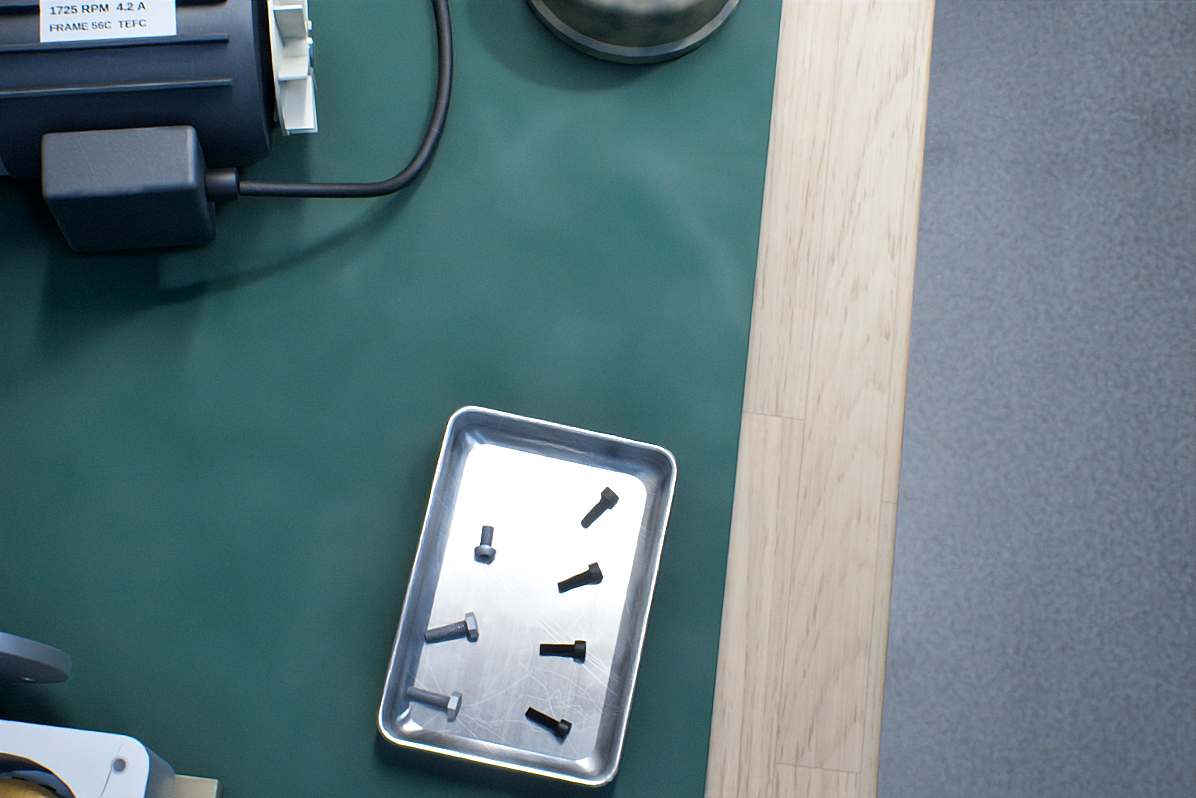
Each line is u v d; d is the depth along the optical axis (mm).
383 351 941
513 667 896
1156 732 1826
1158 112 2015
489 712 890
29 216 950
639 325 953
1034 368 1924
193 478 917
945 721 1817
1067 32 2035
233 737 883
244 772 879
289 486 919
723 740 900
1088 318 1943
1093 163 1993
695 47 997
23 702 882
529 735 888
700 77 994
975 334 1931
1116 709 1830
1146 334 1942
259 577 905
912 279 973
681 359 949
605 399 941
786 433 945
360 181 966
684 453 935
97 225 888
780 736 902
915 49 1010
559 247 962
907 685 1825
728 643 913
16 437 917
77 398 925
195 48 864
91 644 892
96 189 856
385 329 944
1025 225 1969
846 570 927
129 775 781
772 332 960
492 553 903
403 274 953
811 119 995
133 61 862
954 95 2006
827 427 947
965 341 1928
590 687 896
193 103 872
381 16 993
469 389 938
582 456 926
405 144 973
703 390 945
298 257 952
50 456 916
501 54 991
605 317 953
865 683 912
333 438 927
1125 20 2044
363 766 883
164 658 892
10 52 853
